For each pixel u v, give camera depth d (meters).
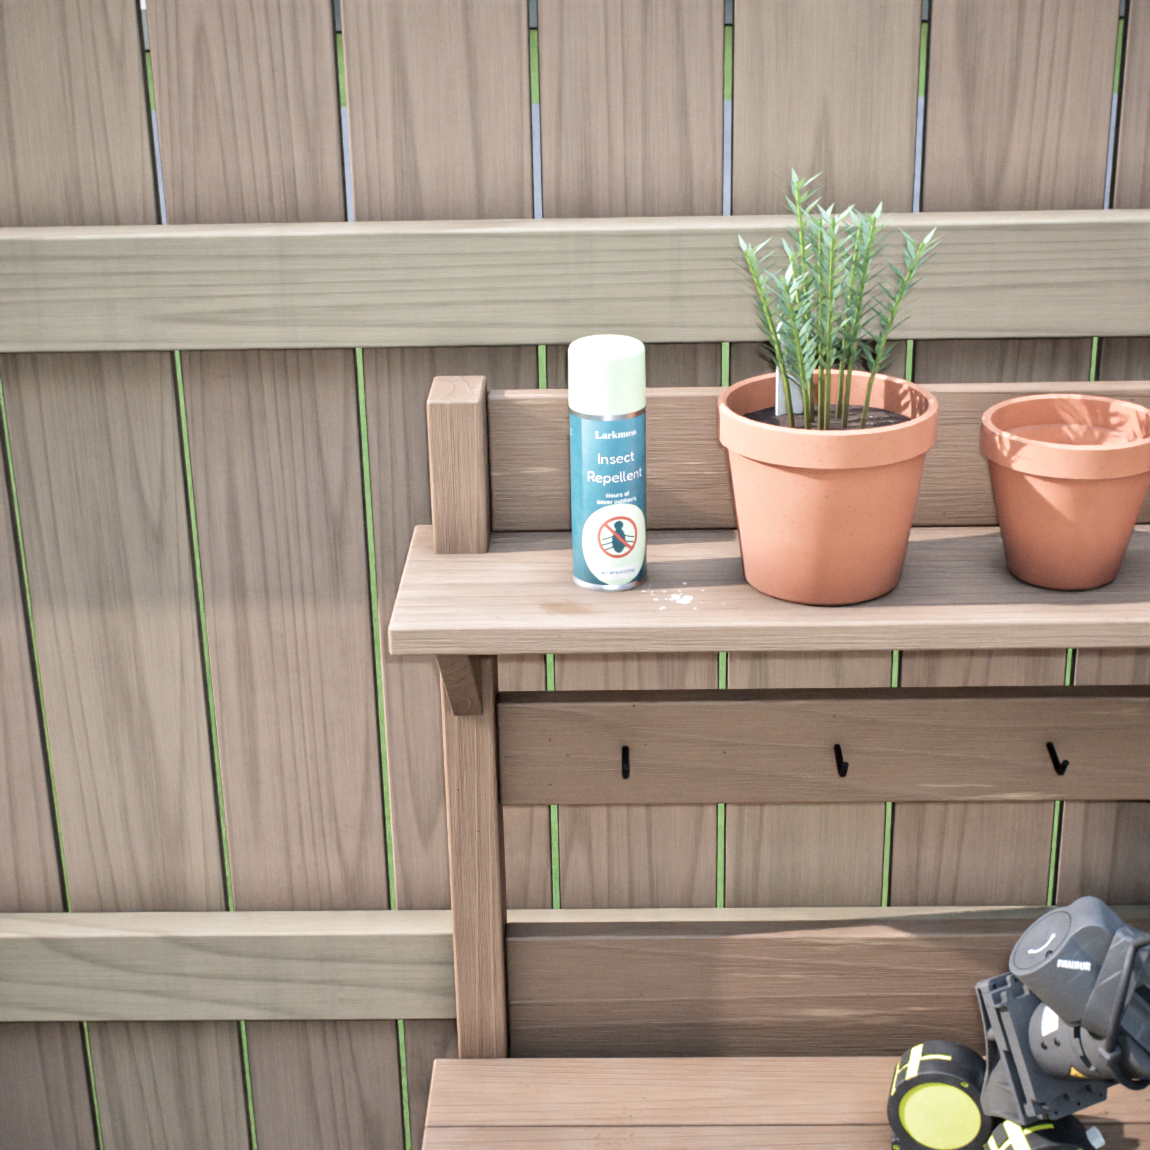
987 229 1.445
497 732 1.535
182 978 1.701
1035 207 1.479
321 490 1.574
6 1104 1.804
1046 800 1.548
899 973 1.609
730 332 1.478
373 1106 1.796
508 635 1.334
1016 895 1.701
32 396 1.549
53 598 1.614
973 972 1.607
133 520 1.587
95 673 1.639
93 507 1.583
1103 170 1.468
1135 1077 1.277
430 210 1.487
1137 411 1.381
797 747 1.534
